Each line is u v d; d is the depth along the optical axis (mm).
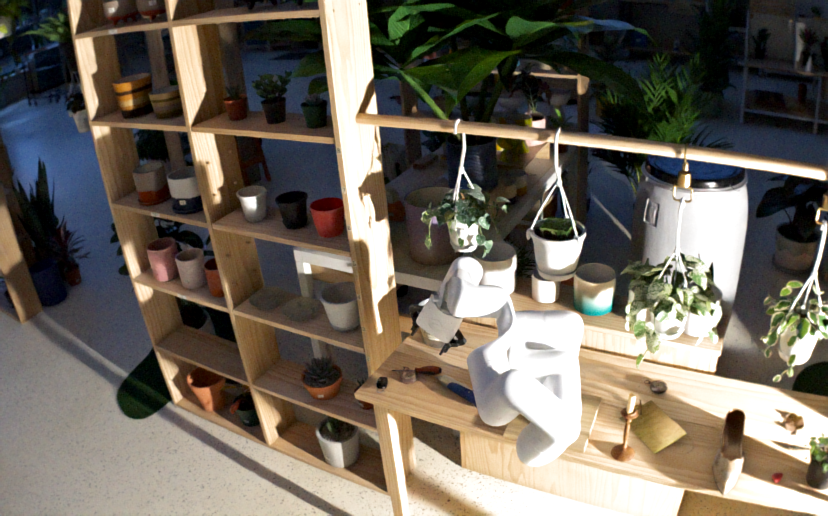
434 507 2294
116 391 2999
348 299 2190
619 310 1944
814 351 2834
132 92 2127
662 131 3377
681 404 1626
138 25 1904
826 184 3321
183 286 2463
